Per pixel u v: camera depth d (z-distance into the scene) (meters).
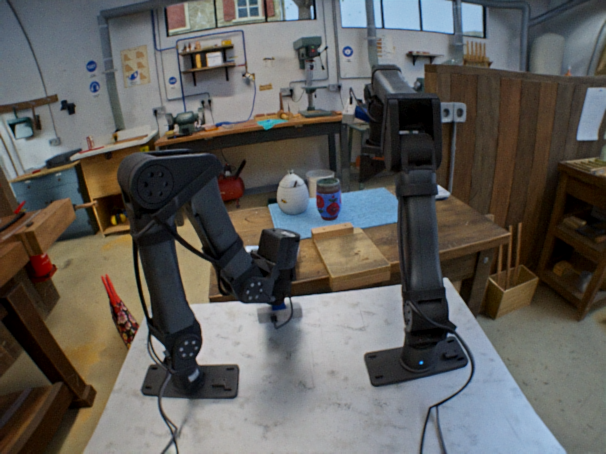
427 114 0.487
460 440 0.376
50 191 2.668
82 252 2.667
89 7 2.419
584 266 1.542
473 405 0.427
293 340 0.617
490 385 0.453
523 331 1.445
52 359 1.052
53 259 2.567
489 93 1.231
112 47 2.644
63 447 1.030
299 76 3.223
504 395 0.428
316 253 0.889
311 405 0.476
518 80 1.230
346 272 0.765
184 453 0.391
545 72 3.274
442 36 3.300
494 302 1.571
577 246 1.396
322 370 0.543
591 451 0.898
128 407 0.462
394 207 1.110
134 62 2.772
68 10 2.385
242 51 2.993
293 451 0.399
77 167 2.738
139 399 0.480
